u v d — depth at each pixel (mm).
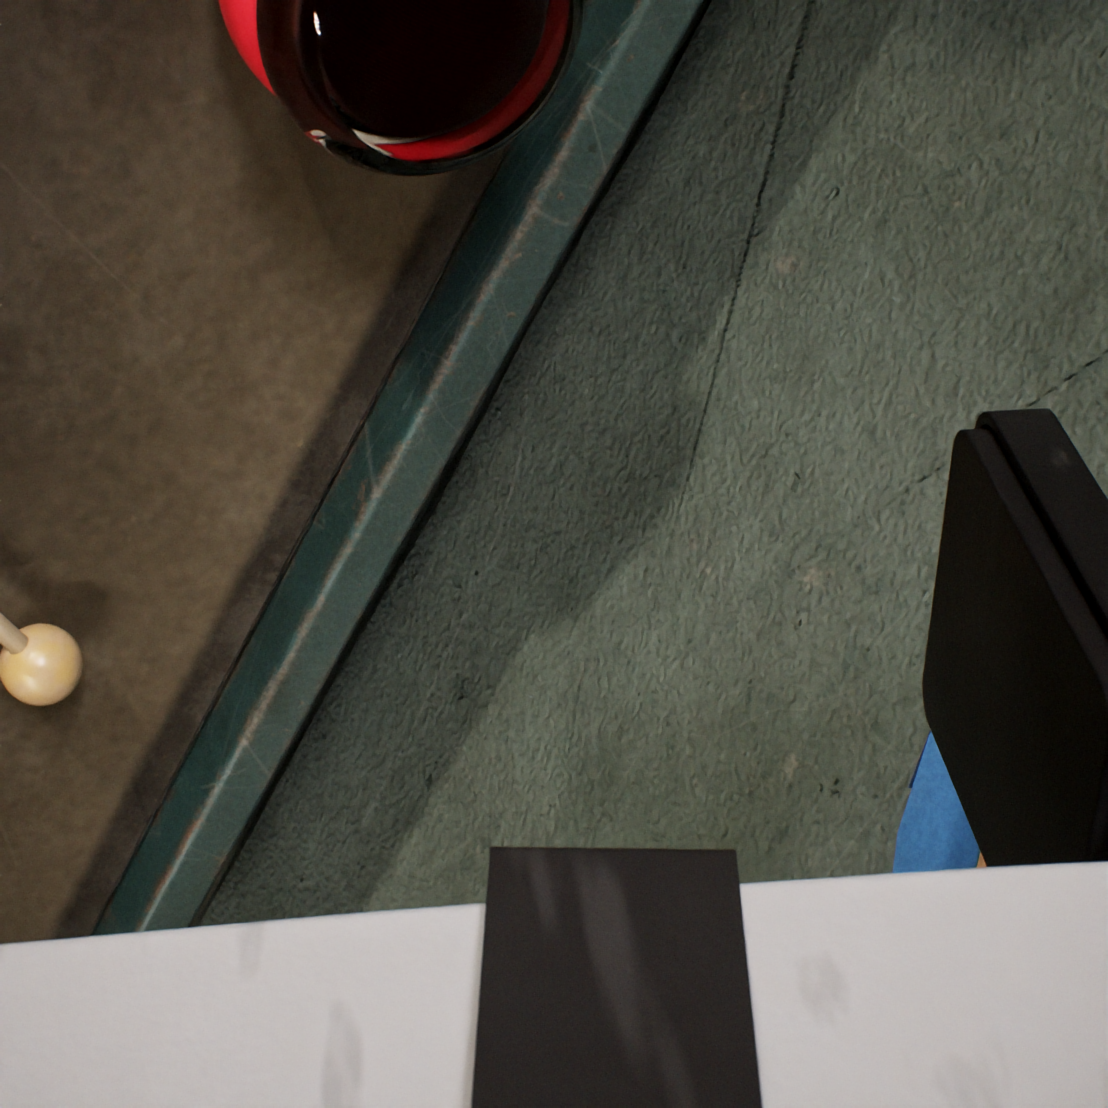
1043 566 137
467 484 456
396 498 360
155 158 314
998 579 147
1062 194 334
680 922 89
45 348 325
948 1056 84
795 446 373
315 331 347
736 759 370
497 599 438
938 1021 85
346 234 338
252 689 379
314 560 370
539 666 422
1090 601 133
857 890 92
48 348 325
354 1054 84
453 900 431
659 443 404
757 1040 84
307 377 352
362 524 361
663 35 327
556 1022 83
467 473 456
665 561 396
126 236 319
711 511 388
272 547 371
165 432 345
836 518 361
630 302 421
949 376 346
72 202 312
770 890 92
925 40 366
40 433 334
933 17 365
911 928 90
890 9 375
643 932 88
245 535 366
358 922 91
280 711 379
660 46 328
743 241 395
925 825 216
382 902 452
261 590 376
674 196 415
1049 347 330
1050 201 335
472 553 449
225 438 352
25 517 343
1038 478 145
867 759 345
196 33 304
